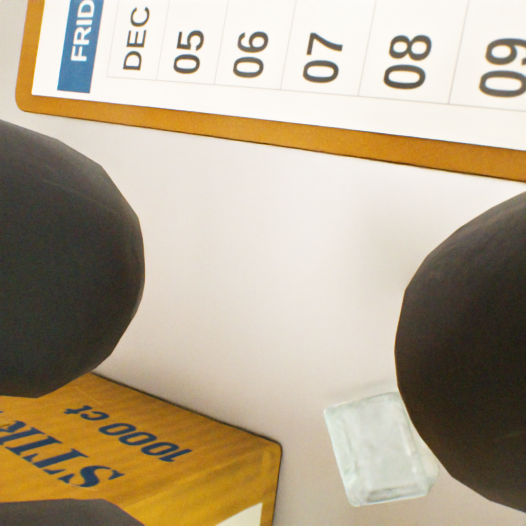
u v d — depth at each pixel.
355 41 0.217
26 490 0.182
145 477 0.199
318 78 0.226
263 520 0.238
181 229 0.271
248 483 0.228
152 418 0.254
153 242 0.281
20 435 0.219
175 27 0.265
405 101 0.207
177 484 0.198
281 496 0.243
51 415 0.241
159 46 0.270
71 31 0.303
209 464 0.214
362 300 0.223
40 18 0.322
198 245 0.266
